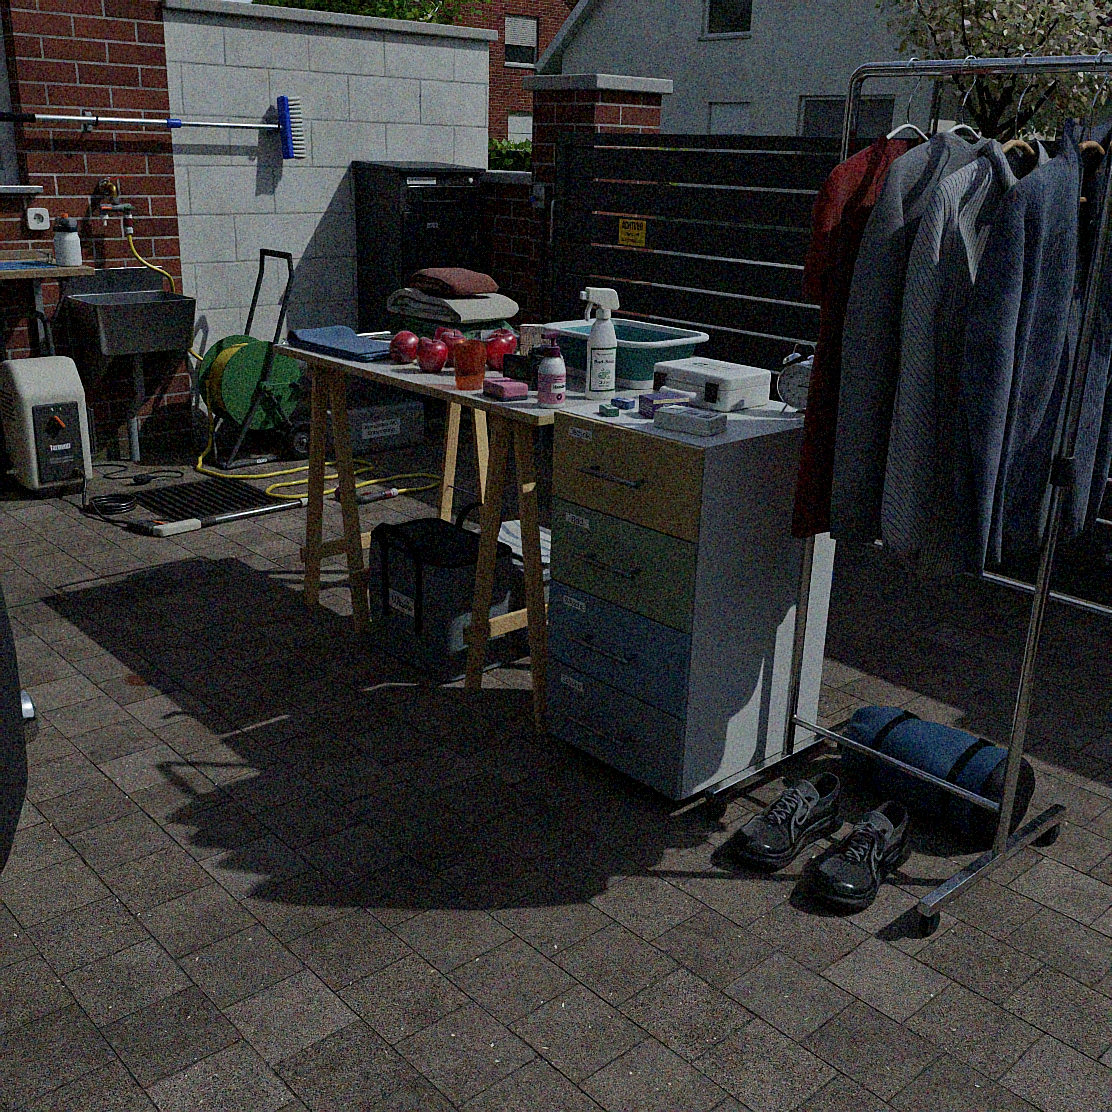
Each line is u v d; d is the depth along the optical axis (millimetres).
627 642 2467
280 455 5140
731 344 4564
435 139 5763
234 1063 1797
